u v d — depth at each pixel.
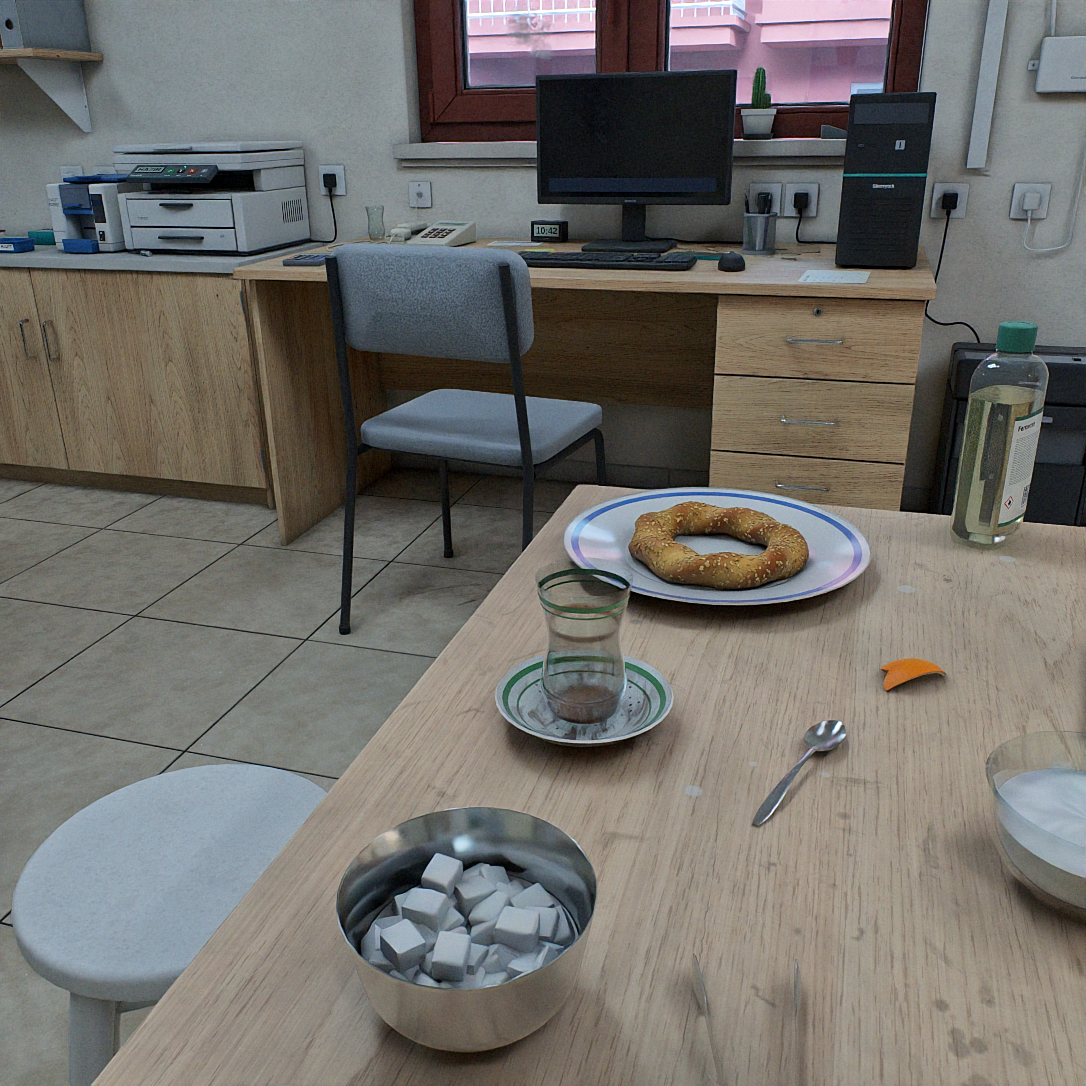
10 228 3.503
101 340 2.974
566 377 3.038
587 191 2.680
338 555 2.718
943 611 0.760
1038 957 0.448
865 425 2.183
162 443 3.047
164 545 2.797
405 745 0.608
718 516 0.880
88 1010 0.840
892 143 2.167
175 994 0.437
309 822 0.543
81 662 2.195
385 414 2.273
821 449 2.230
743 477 2.306
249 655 2.211
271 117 3.081
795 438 2.238
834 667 0.686
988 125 2.518
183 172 2.777
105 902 0.878
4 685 2.110
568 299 2.948
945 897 0.483
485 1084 0.394
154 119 3.196
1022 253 2.622
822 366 2.164
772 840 0.523
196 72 3.098
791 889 0.490
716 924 0.470
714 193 2.591
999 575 0.817
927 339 2.766
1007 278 2.654
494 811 0.455
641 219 2.702
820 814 0.542
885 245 2.244
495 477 3.281
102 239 2.946
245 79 3.061
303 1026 0.421
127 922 0.855
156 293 2.861
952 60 2.512
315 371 2.834
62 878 0.906
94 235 3.039
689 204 2.620
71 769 1.830
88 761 1.853
